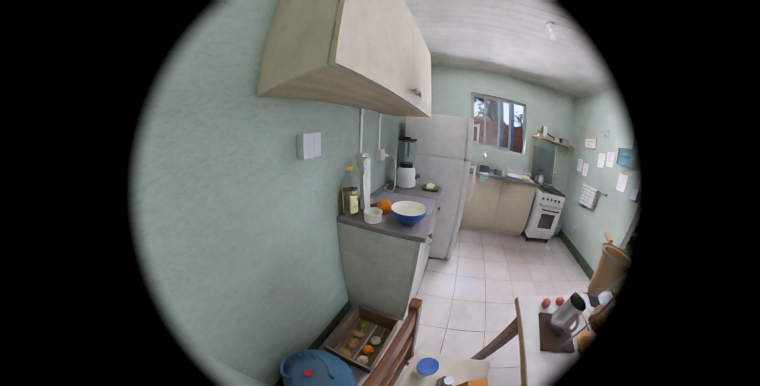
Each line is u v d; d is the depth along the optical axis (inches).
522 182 70.89
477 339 30.80
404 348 14.74
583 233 45.70
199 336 5.87
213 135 10.23
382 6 12.14
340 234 35.92
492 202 82.51
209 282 9.77
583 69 22.60
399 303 36.32
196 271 8.45
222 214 12.62
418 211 34.73
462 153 54.37
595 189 38.34
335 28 8.58
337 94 20.69
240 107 12.41
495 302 42.79
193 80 5.86
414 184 53.44
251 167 16.00
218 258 11.64
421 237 28.76
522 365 6.91
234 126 12.47
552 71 39.46
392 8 14.37
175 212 6.88
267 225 19.26
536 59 38.34
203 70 6.36
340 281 38.90
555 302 12.25
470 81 82.16
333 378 14.75
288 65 11.05
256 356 12.64
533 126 73.10
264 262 18.57
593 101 32.15
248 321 13.77
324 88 16.73
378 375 7.53
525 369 6.10
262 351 14.17
